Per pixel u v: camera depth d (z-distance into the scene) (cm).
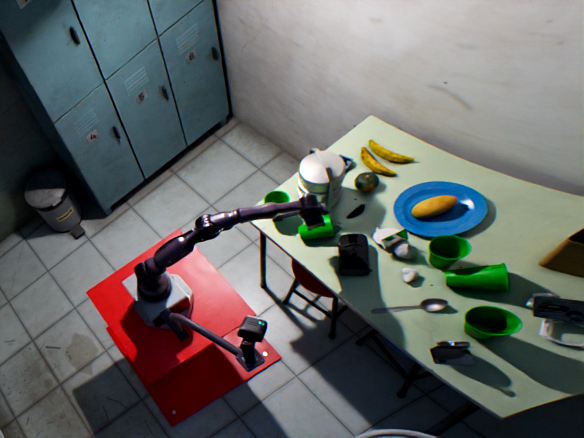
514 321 149.7
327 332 241.0
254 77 261.5
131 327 221.5
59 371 291.4
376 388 223.8
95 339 289.9
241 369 249.5
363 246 176.1
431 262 168.3
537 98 155.9
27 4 196.3
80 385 282.7
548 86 152.6
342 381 230.3
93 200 330.0
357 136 197.8
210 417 248.0
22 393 295.9
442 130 182.4
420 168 183.6
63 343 297.5
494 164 177.6
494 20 149.4
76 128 252.2
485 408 151.8
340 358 234.3
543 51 147.9
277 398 238.8
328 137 240.8
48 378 292.6
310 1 191.8
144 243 301.4
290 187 201.2
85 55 224.9
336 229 187.2
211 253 281.4
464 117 172.9
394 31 170.9
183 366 261.9
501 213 169.2
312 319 246.1
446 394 214.1
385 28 172.7
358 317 237.9
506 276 155.4
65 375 288.9
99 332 290.6
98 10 212.4
